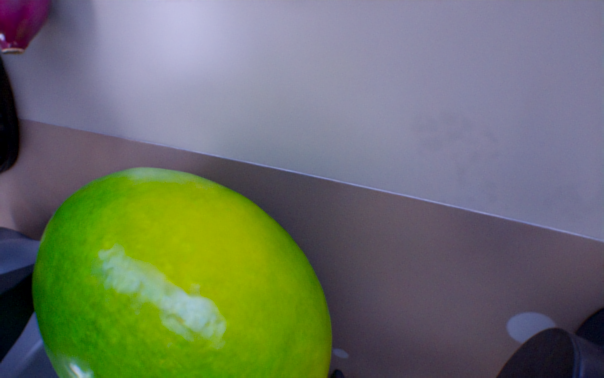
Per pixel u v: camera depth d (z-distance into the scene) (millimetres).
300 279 101
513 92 82
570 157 84
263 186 126
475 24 77
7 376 123
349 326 148
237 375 84
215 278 85
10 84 154
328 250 130
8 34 106
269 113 111
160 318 80
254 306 88
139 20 110
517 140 87
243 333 85
